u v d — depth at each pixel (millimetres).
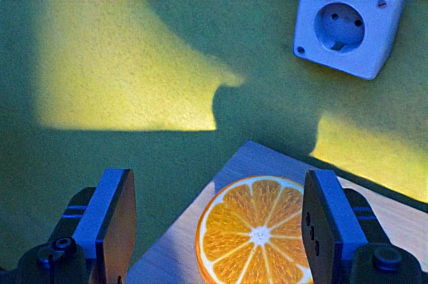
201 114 566
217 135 571
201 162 614
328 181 124
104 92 643
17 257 1193
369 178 486
